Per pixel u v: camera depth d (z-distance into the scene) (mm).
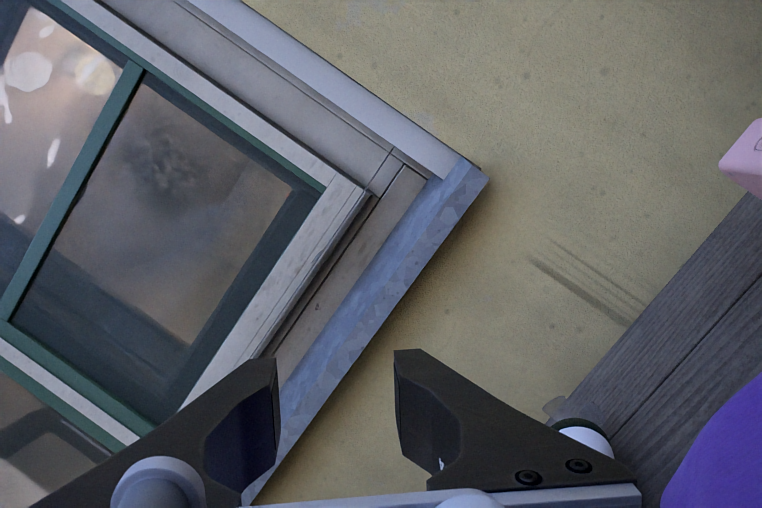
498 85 686
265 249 843
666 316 616
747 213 603
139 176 822
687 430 465
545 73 676
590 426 514
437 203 703
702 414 461
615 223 693
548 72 675
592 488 123
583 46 664
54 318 887
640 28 652
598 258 704
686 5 641
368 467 802
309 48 728
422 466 176
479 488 123
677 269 692
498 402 159
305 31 709
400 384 179
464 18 678
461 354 752
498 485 124
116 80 802
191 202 817
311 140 784
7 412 929
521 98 684
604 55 662
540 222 707
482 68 685
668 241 688
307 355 829
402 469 795
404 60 697
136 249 844
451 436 157
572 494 122
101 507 122
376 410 785
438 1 680
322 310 825
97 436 904
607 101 671
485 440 141
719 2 635
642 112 667
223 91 794
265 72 777
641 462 492
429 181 761
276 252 842
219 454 155
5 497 959
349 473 808
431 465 173
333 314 822
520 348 739
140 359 876
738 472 351
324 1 700
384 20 693
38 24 805
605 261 703
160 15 786
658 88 660
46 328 923
